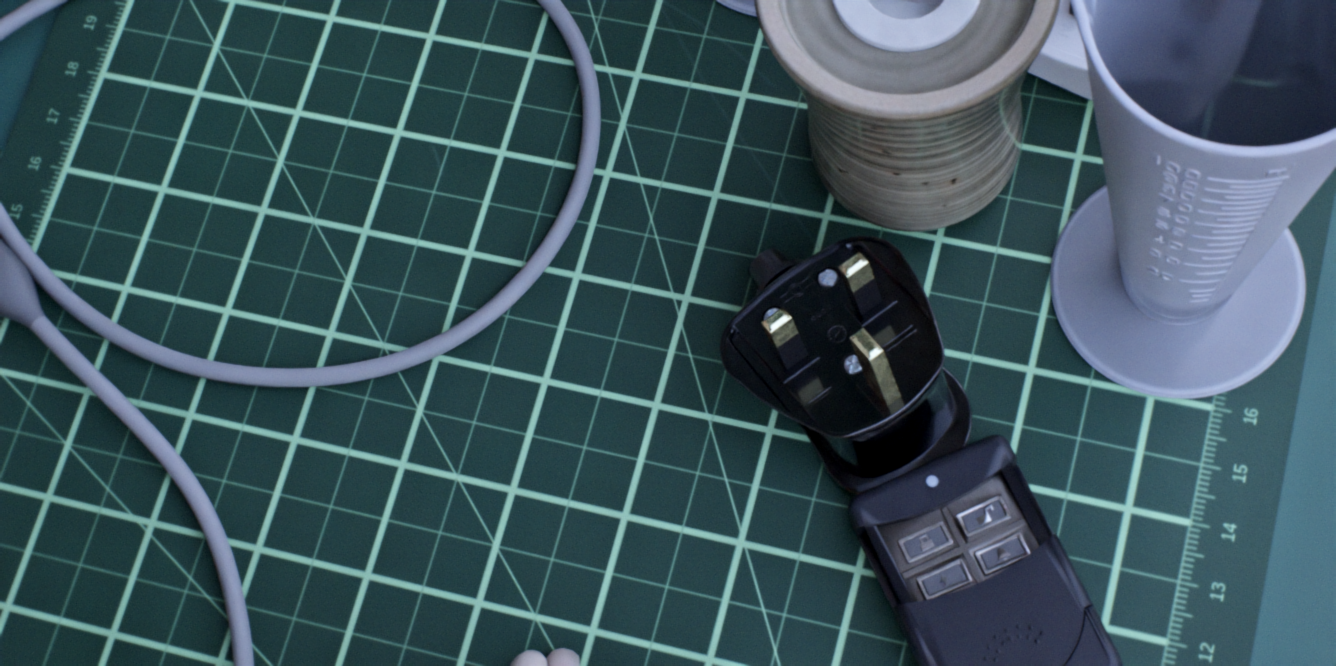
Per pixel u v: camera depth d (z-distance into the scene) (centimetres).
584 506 44.8
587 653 43.7
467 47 49.1
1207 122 40.9
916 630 41.7
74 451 46.8
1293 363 43.9
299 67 49.5
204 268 48.0
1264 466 43.2
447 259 47.3
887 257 43.9
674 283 46.4
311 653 44.5
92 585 45.7
